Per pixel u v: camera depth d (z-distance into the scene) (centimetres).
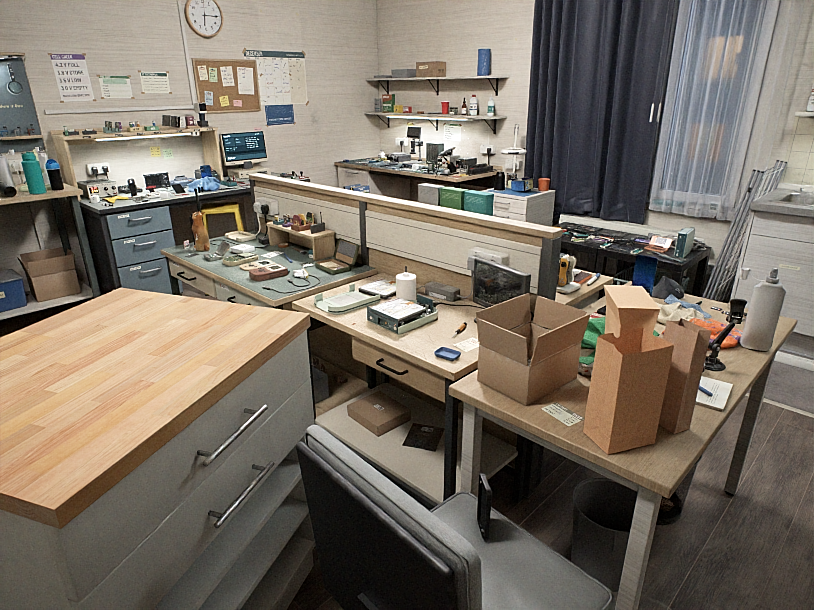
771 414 261.2
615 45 381.8
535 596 117.3
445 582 73.9
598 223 421.4
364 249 237.1
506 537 131.4
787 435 245.6
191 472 107.8
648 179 394.8
